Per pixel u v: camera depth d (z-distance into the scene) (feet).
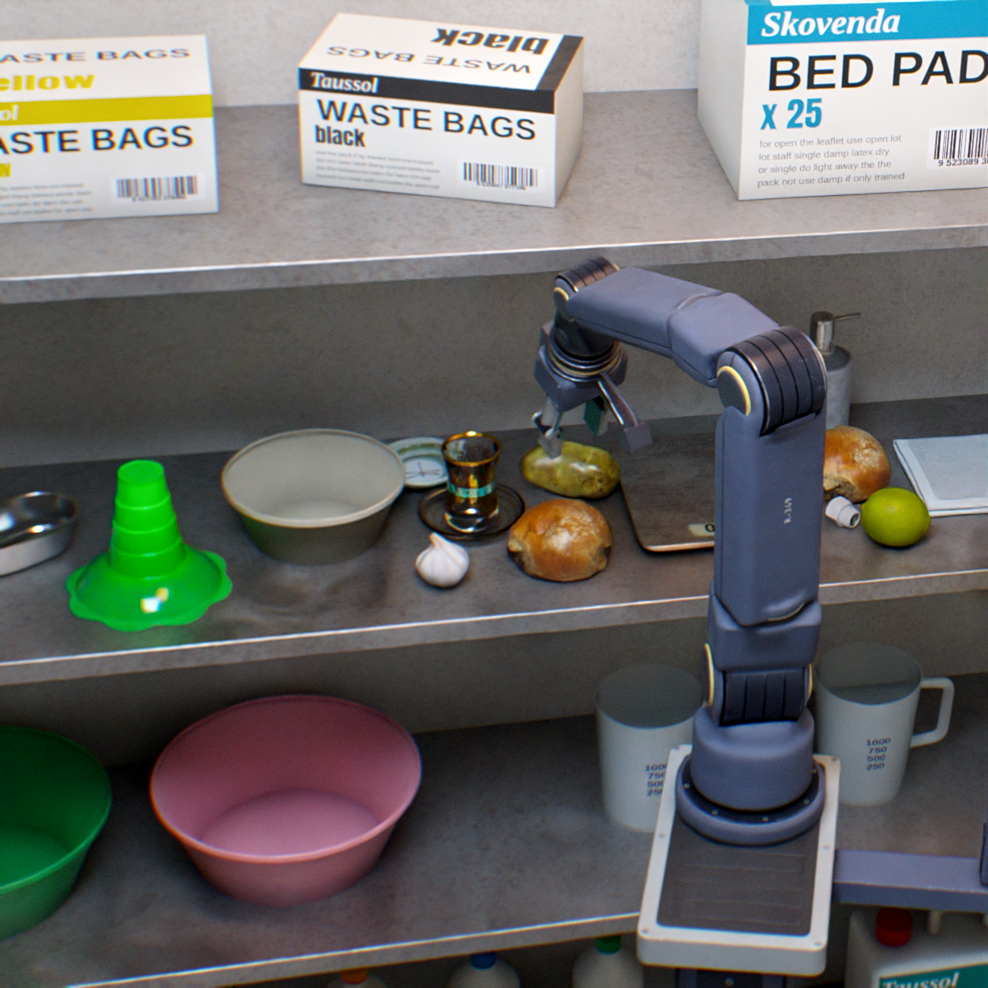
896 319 9.546
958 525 8.949
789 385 6.471
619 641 9.869
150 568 8.092
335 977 10.237
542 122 7.807
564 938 8.942
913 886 7.269
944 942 10.065
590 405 7.930
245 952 8.660
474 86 7.766
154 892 8.888
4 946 8.596
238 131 8.259
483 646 9.704
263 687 9.514
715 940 6.898
